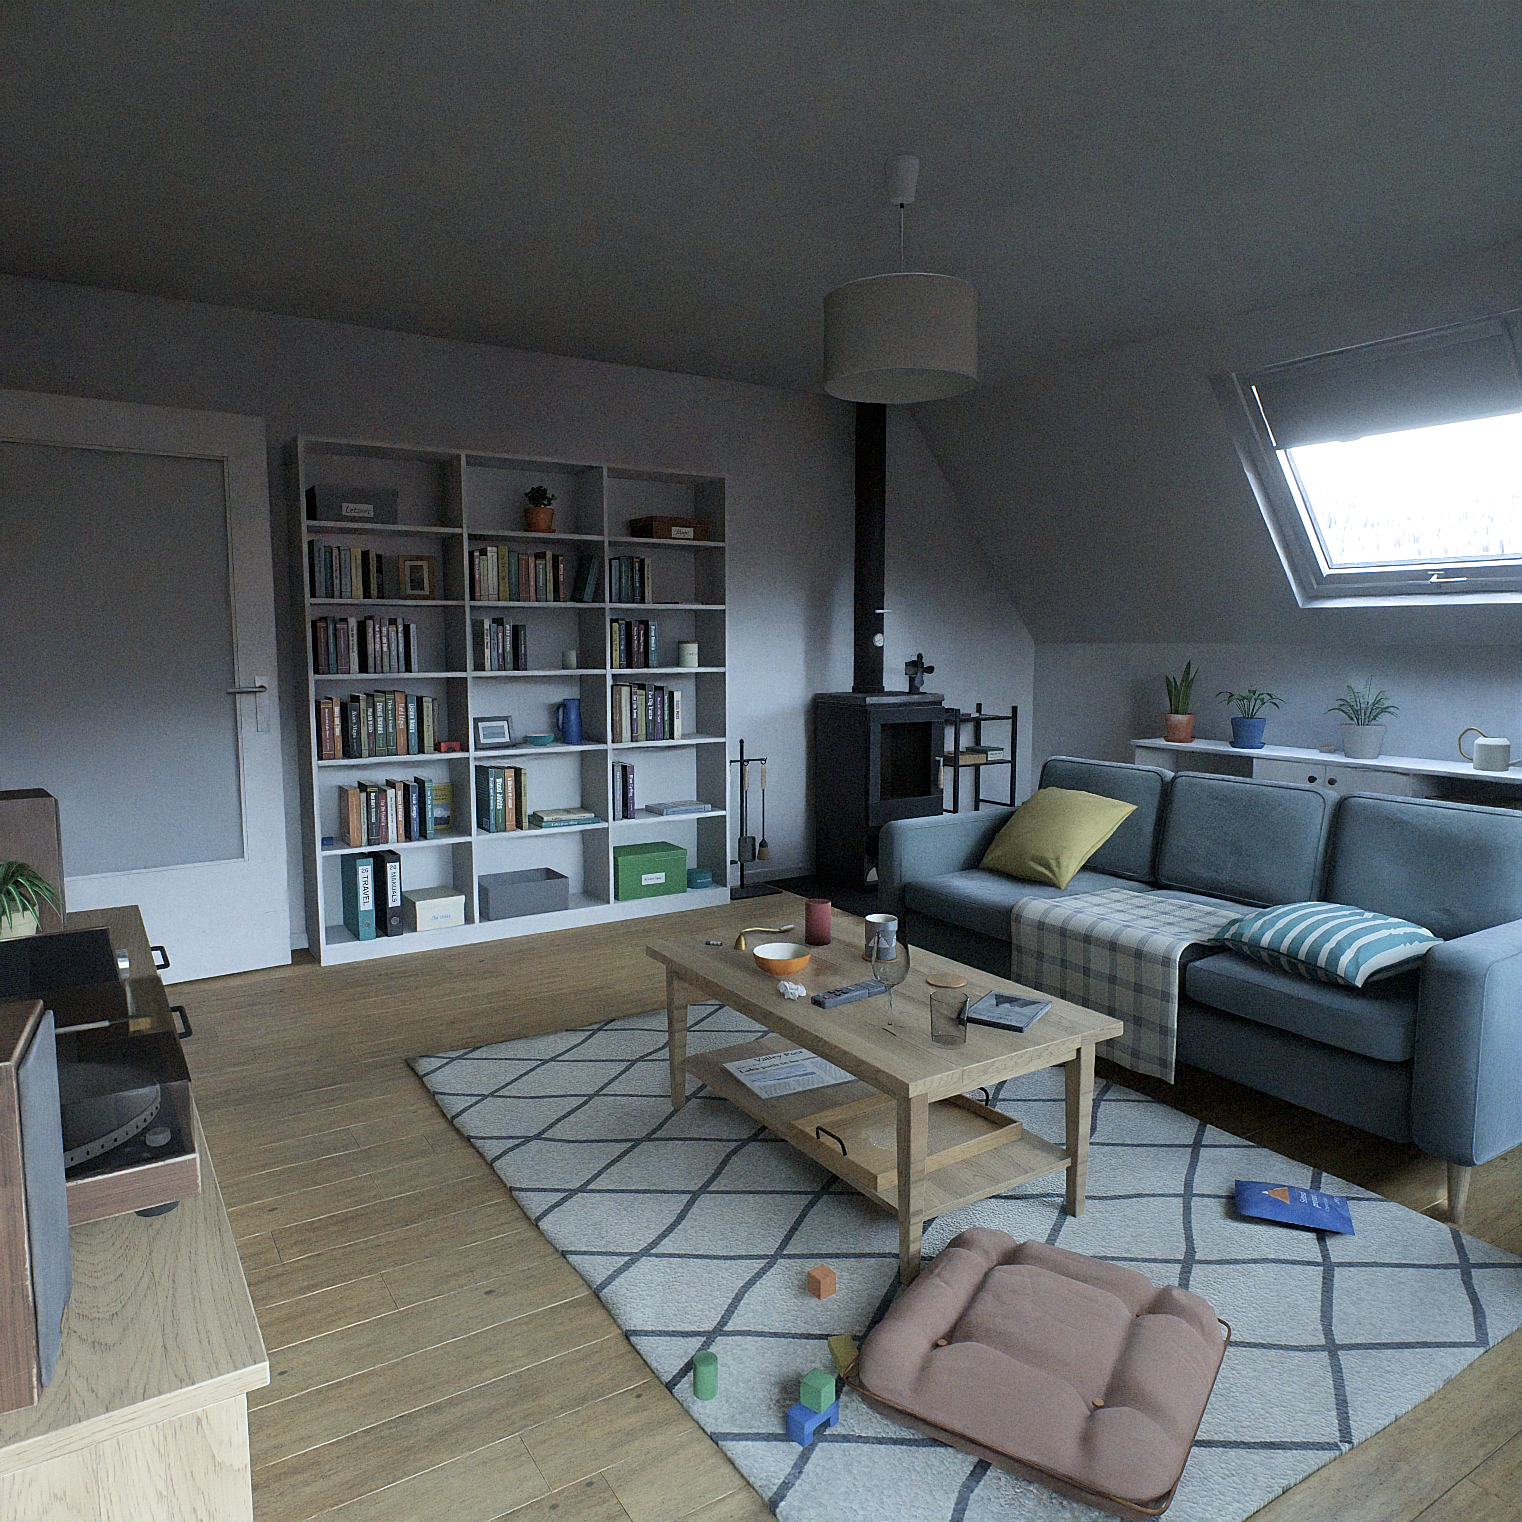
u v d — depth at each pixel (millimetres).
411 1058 3158
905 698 5229
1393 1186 2454
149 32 2192
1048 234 3298
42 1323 873
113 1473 873
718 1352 1872
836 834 5373
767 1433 1681
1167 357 4469
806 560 5495
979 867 3754
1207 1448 1648
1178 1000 2819
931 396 3016
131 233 3283
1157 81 2389
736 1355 1864
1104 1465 1498
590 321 4203
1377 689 4757
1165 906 3208
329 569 4019
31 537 3521
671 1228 2265
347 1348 1899
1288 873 3120
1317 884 3075
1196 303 3983
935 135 2646
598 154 2748
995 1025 2219
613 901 4735
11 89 2419
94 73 2351
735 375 5074
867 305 2667
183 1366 923
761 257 3495
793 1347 1885
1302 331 4004
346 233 3284
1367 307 3786
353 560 4057
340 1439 1683
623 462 4911
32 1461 841
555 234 3294
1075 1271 1892
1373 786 4420
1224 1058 2687
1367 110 2522
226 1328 974
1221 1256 2160
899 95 2450
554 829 4561
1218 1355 1756
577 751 4886
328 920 4371
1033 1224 2279
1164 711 5687
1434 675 4556
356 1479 1603
